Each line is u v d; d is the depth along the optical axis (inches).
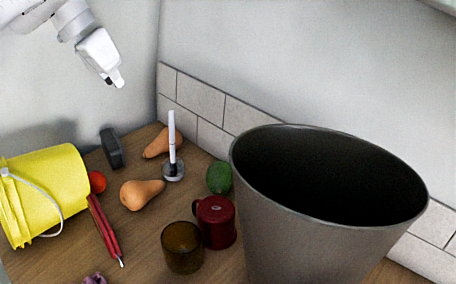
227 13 22.77
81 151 24.60
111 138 24.34
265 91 24.89
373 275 25.34
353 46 20.12
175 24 25.65
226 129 28.42
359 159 19.27
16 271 12.99
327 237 12.87
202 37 25.01
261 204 12.66
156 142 27.55
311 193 21.02
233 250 23.01
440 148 20.97
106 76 18.92
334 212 21.67
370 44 19.58
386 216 19.09
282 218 12.58
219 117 28.12
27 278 13.24
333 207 21.51
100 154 25.48
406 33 18.26
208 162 30.22
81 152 24.65
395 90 20.41
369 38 19.40
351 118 22.81
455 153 20.65
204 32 24.66
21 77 14.75
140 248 19.86
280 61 22.98
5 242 13.82
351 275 15.64
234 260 22.32
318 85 22.64
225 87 26.55
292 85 23.56
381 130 22.25
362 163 19.33
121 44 23.68
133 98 28.68
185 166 28.61
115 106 26.74
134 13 23.09
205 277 20.25
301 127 17.95
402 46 18.78
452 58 17.82
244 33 23.06
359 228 12.50
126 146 27.79
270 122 25.72
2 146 15.02
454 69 18.09
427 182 22.60
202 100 28.12
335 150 19.21
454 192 22.01
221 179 25.75
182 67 27.82
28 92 16.05
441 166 21.54
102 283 15.28
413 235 24.99
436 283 26.47
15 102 15.06
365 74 20.75
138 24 24.30
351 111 22.54
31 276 13.55
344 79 21.56
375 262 16.00
